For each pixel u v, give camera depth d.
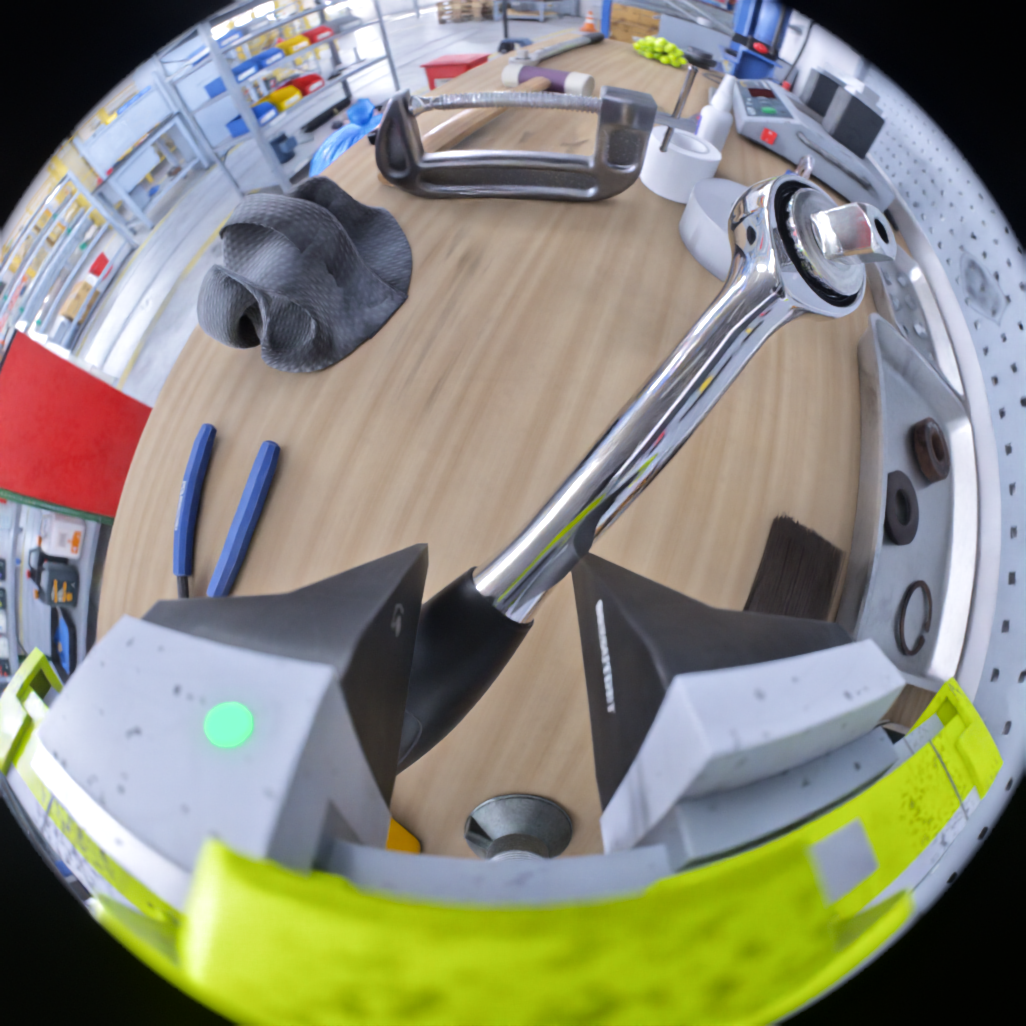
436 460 0.193
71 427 0.635
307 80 0.871
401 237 0.217
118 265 1.443
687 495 0.186
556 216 0.218
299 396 0.202
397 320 0.207
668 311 0.203
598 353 0.199
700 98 0.272
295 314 0.202
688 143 0.184
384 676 0.057
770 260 0.062
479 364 0.200
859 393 0.193
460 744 0.172
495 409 0.196
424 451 0.194
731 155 0.238
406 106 0.139
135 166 0.882
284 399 0.203
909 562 0.171
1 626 0.408
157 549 0.192
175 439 0.204
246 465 0.197
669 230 0.215
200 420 0.204
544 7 2.373
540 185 0.210
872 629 0.167
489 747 0.171
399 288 0.210
